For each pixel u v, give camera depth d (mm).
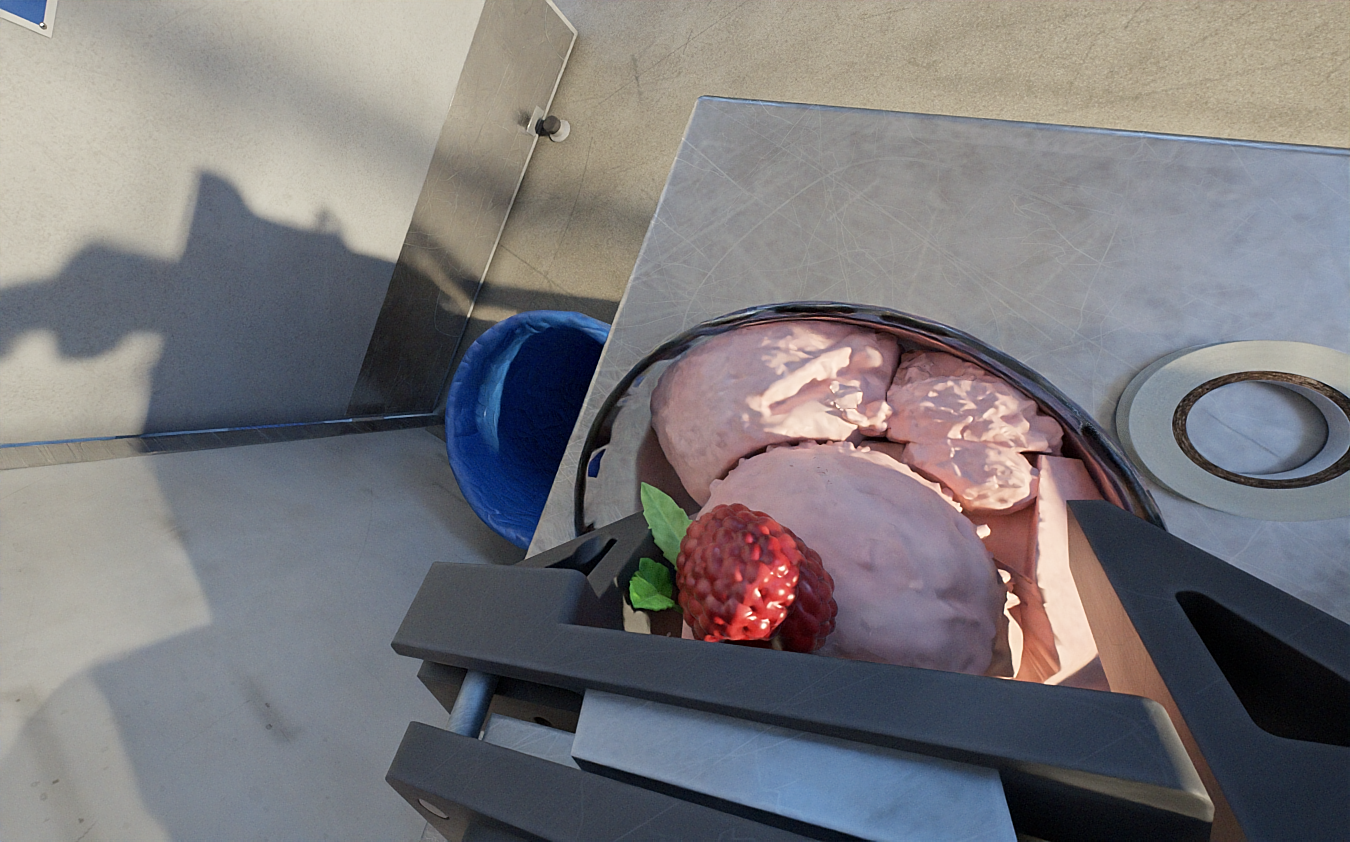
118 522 676
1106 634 79
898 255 195
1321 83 650
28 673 462
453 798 65
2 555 571
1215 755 57
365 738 503
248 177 836
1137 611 69
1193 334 154
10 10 574
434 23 960
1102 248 165
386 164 1013
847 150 205
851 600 87
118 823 382
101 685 472
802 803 52
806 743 56
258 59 774
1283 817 52
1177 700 61
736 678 61
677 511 110
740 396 124
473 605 88
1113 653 78
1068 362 169
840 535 91
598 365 264
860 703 54
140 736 442
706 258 235
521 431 1007
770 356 123
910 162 194
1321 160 143
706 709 62
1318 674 60
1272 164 147
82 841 366
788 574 80
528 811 60
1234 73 689
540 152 1304
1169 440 151
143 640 528
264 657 553
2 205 638
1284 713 65
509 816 61
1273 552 145
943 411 107
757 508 103
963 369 114
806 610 81
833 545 91
